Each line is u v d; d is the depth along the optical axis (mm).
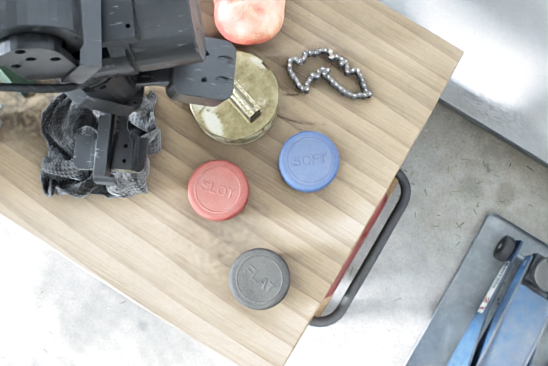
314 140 718
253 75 722
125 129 509
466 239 1399
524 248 1394
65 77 392
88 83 434
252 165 751
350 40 771
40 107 758
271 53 768
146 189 707
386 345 1368
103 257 736
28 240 1391
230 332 726
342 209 745
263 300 695
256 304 695
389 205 1407
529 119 1222
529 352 1247
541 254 1392
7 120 755
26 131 754
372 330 1372
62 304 1374
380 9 776
